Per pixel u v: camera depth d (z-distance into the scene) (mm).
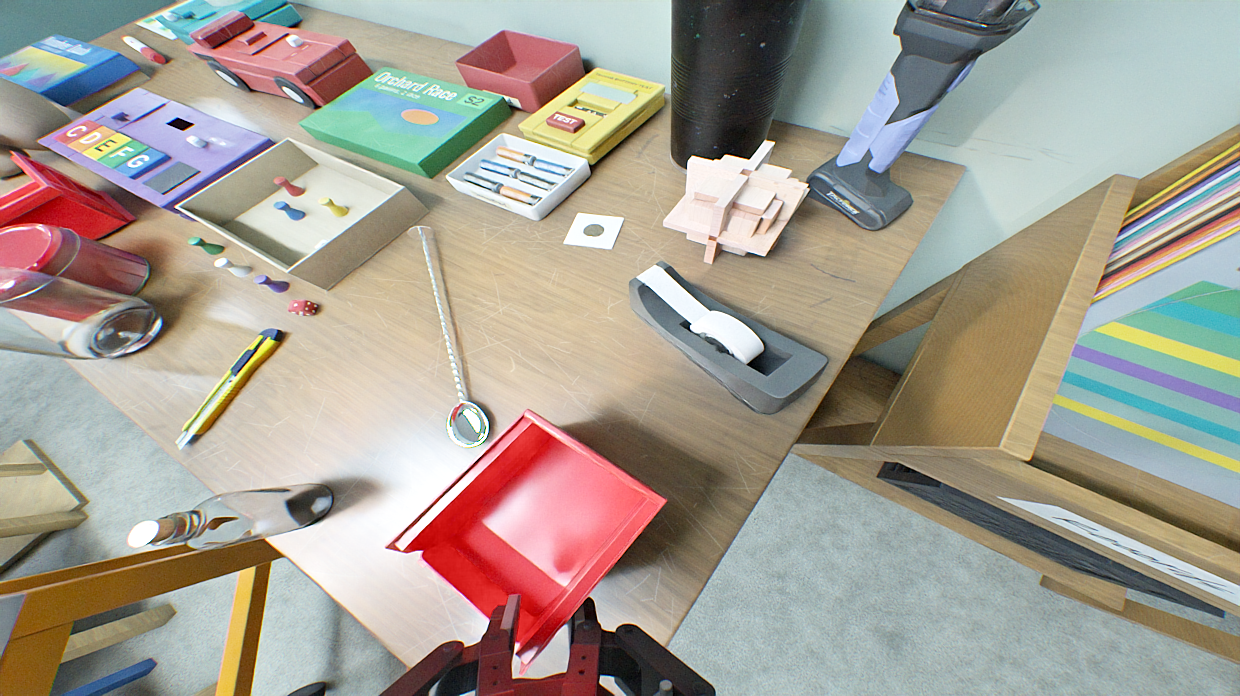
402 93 483
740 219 293
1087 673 738
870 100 379
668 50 432
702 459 283
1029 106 323
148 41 667
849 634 794
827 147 416
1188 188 282
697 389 307
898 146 292
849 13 323
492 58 502
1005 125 344
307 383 339
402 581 264
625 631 179
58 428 1165
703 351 278
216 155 437
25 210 385
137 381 355
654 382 313
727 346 273
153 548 985
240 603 736
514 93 464
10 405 1216
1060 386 347
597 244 380
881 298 330
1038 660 752
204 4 602
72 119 571
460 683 161
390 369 338
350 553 274
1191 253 244
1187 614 764
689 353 291
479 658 162
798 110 424
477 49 479
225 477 307
